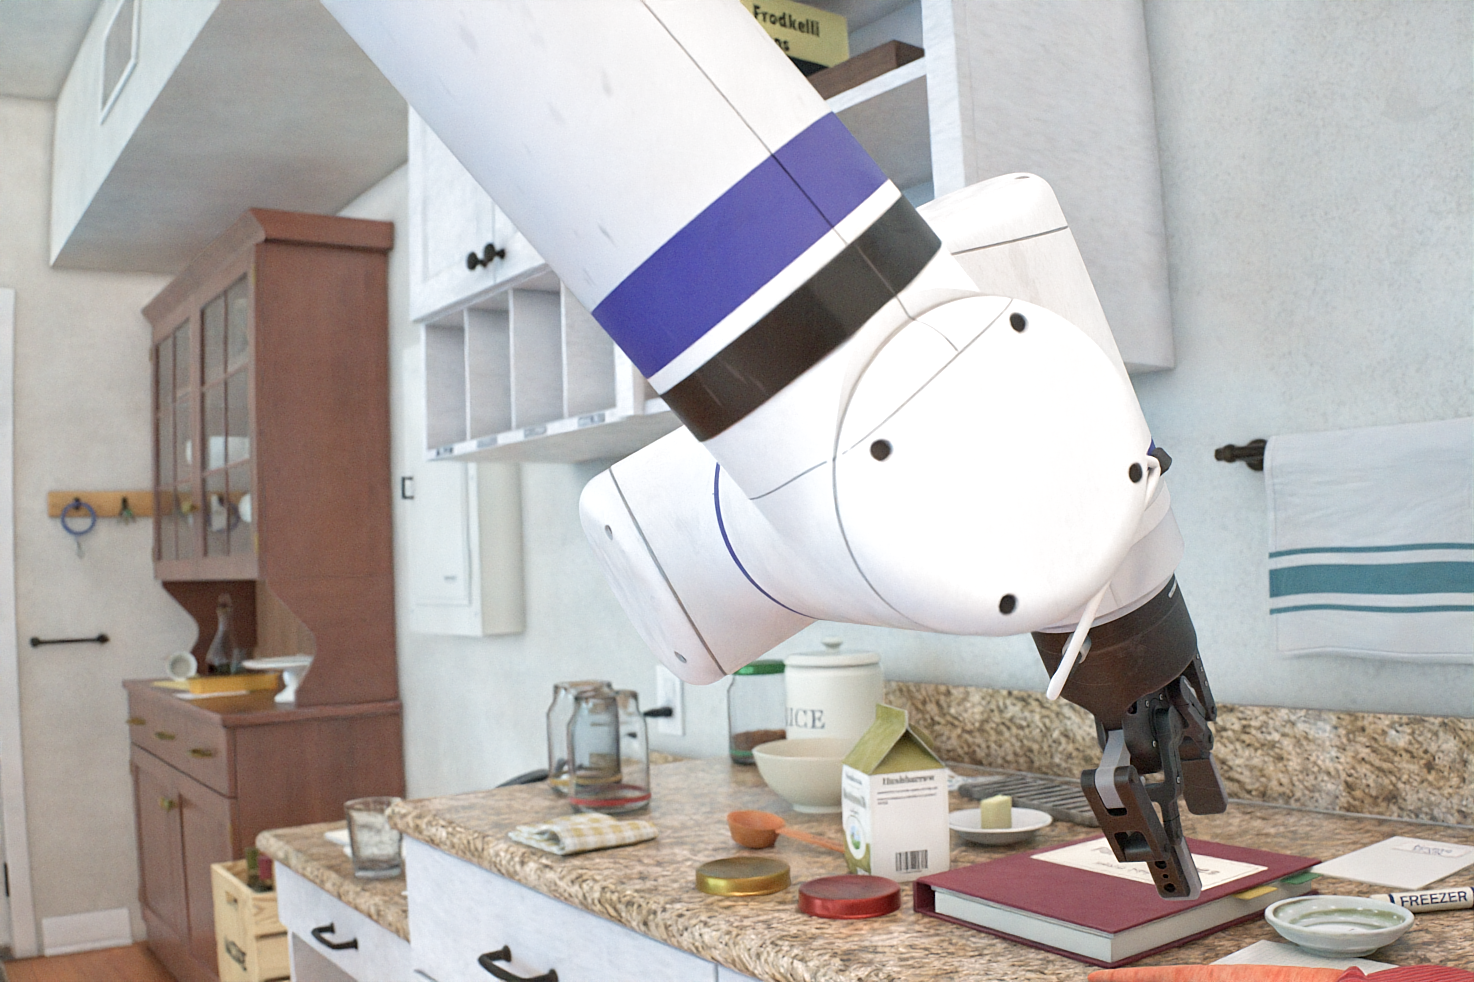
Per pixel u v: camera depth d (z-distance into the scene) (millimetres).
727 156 346
